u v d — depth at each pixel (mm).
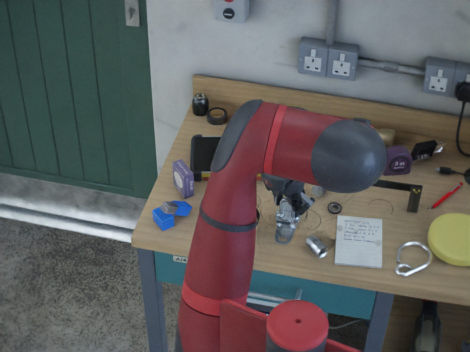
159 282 2010
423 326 2026
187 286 1306
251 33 2096
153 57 2219
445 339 2041
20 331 2631
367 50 2047
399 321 2087
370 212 1927
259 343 1172
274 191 1822
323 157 1162
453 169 2042
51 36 2482
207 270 1269
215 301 1285
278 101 2178
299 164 1178
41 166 2877
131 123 2627
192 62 2200
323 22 2024
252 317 1147
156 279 1976
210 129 2146
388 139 2082
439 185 1998
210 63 2189
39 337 2615
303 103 2163
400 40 2004
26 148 2835
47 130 2753
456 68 1975
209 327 1304
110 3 2353
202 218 1253
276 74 2163
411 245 1847
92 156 2784
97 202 2910
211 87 2199
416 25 1965
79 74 2558
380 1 1946
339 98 2136
